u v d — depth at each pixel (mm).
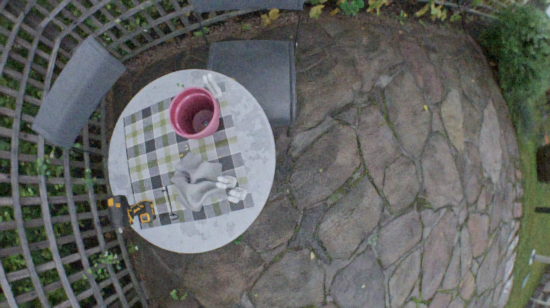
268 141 608
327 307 1181
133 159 601
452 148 1343
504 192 1264
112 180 592
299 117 1384
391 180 1315
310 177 1325
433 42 1510
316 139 1359
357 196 1303
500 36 1084
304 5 1547
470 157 1328
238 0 684
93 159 1329
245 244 1264
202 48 1476
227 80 638
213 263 1244
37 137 658
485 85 1449
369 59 1454
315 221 1284
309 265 1238
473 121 1382
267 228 1279
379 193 1301
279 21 1510
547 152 1012
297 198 1307
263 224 1283
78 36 912
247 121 617
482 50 1525
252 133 611
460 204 1271
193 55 1468
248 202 581
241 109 623
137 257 1242
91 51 523
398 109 1392
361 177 1320
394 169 1327
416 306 1143
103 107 1330
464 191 1285
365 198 1300
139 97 634
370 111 1390
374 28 1508
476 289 1104
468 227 1234
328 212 1291
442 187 1297
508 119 1389
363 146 1352
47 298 426
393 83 1424
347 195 1306
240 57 915
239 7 720
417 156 1340
